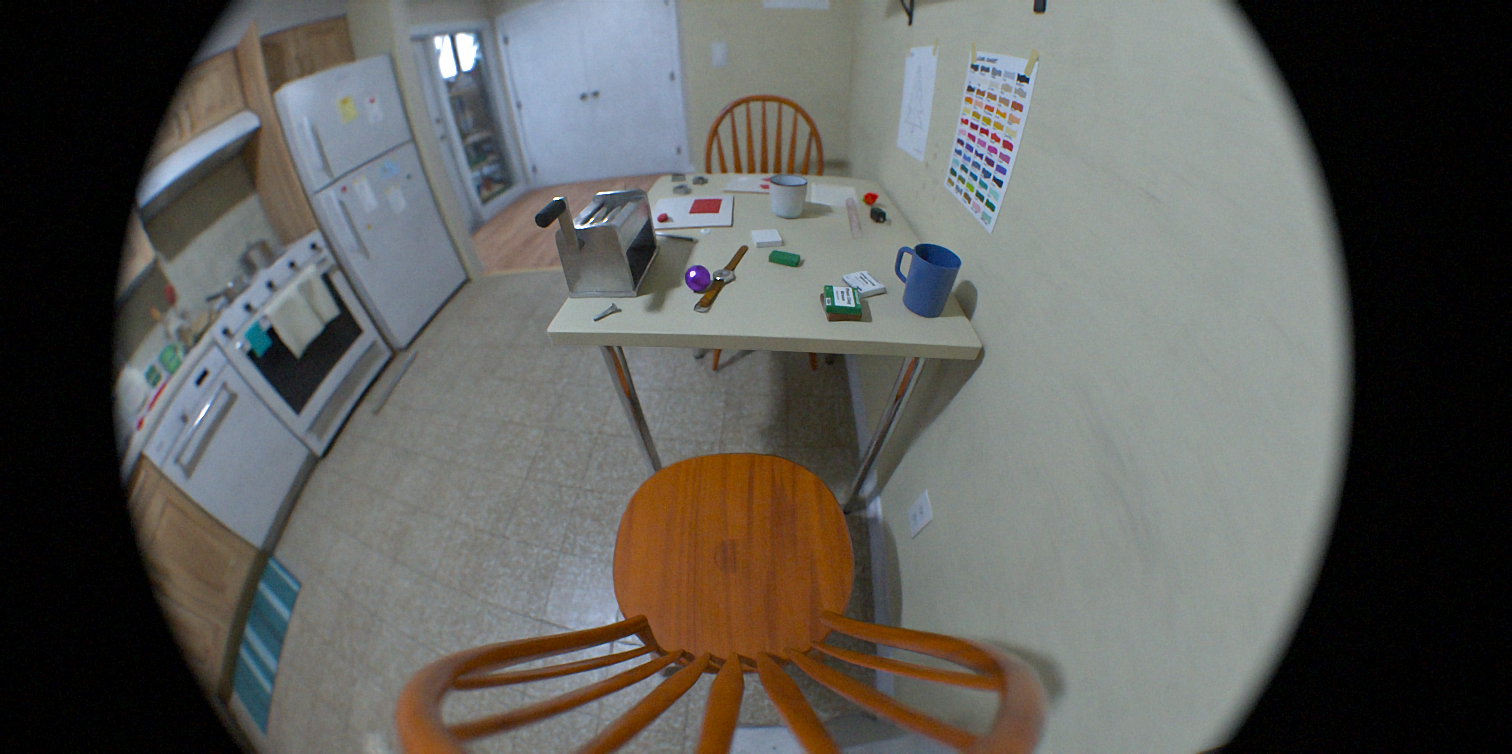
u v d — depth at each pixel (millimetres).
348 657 592
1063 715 186
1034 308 388
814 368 1485
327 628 634
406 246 1611
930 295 519
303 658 504
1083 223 280
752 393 1437
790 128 1506
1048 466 344
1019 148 372
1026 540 360
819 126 1483
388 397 1465
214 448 515
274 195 856
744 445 1272
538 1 2178
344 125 963
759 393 1436
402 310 1647
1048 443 350
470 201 2915
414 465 1191
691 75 1356
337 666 550
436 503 1081
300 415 1009
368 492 1075
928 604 593
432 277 1865
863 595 892
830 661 770
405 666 646
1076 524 277
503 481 1167
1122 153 199
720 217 815
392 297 1560
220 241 638
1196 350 148
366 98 1028
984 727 300
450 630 771
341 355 1274
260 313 766
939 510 629
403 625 742
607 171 3573
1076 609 239
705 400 1420
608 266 567
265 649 427
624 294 605
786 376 1494
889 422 730
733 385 1469
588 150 3399
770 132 1530
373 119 1129
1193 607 101
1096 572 228
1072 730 162
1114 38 148
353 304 1331
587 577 947
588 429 1334
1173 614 119
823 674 280
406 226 1582
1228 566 82
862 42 1040
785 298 591
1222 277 115
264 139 629
